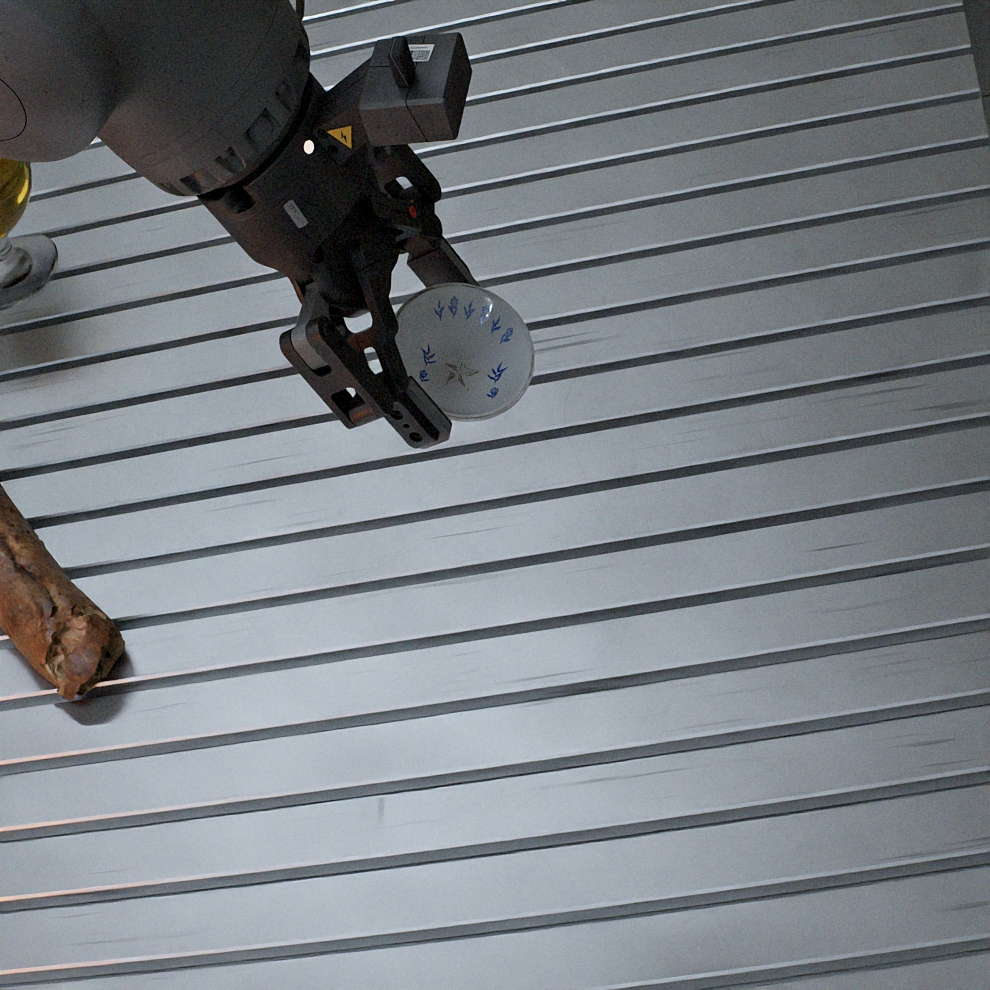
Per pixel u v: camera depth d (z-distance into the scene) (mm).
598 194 1527
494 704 1276
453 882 1192
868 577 1262
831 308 1395
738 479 1324
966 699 1183
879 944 1096
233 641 1349
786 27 1593
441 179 1584
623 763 1213
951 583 1230
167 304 1577
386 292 1039
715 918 1133
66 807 1298
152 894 1253
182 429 1486
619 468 1356
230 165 964
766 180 1497
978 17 2888
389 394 1031
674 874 1157
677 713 1225
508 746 1241
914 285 1389
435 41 968
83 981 1213
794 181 1482
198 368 1522
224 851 1246
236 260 1588
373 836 1226
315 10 1770
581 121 1589
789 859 1144
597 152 1557
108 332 1575
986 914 1090
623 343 1425
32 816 1301
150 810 1281
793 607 1250
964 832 1124
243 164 966
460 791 1230
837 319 1388
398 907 1190
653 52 1615
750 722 1207
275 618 1352
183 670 1345
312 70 1716
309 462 1432
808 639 1233
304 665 1334
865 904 1114
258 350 1517
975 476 1275
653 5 1653
